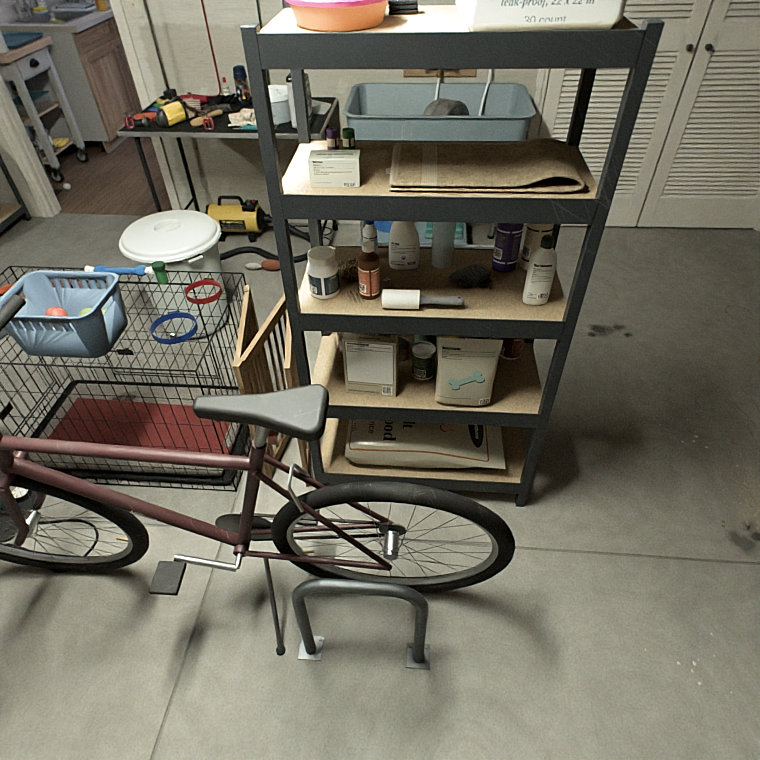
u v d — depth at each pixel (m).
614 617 1.680
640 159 3.182
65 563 1.795
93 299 1.779
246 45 1.031
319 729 1.477
